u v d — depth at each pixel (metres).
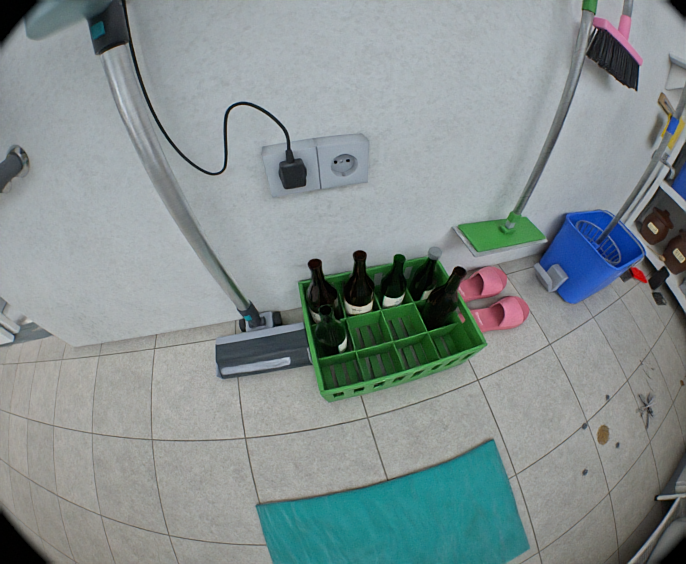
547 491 0.323
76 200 0.236
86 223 0.277
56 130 0.135
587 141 0.393
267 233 0.448
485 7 0.161
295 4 0.151
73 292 0.374
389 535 0.313
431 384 0.552
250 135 0.289
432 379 0.560
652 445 0.277
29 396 0.351
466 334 0.538
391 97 0.289
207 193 0.341
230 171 0.325
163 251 0.399
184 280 0.481
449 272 0.753
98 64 0.109
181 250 0.414
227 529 0.300
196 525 0.289
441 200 0.488
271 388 0.547
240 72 0.210
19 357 0.438
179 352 0.592
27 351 0.474
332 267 0.585
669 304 0.626
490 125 0.349
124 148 0.223
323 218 0.456
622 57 0.134
